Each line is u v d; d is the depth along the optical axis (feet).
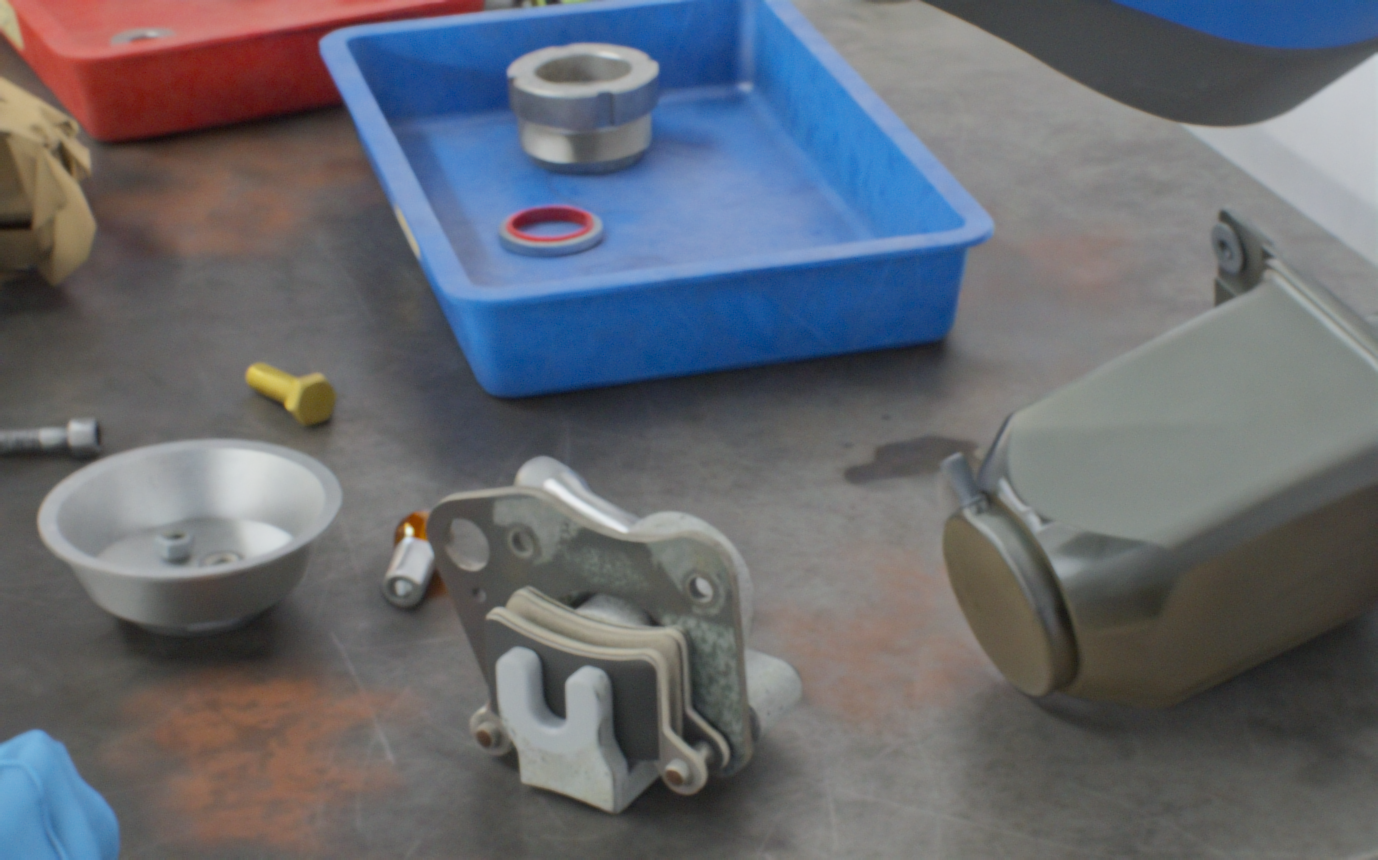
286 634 3.962
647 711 3.535
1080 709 3.758
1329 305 3.801
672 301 4.508
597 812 3.588
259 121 5.556
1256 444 3.667
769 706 3.641
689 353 4.559
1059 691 3.770
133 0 6.114
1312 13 1.490
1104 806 3.574
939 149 5.359
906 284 4.591
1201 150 5.325
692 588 3.535
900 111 5.522
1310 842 3.500
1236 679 3.810
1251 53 1.509
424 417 4.497
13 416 4.533
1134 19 1.488
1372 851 3.482
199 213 5.189
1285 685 3.795
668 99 5.550
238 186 5.289
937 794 3.604
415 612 4.003
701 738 3.579
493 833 3.556
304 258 5.013
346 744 3.730
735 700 3.559
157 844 3.553
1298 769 3.631
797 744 3.705
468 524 4.209
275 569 3.896
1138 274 4.878
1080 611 3.623
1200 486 3.633
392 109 5.449
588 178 5.246
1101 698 3.733
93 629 3.985
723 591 3.508
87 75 5.387
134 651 3.934
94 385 4.618
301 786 3.651
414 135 5.440
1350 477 3.636
